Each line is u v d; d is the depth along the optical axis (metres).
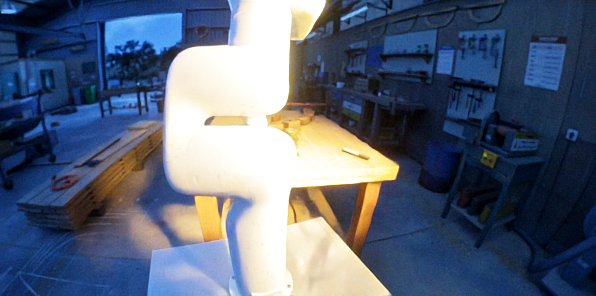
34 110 2.870
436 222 1.719
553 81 1.126
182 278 0.367
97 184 1.441
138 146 2.284
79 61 7.142
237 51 0.231
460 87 2.151
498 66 1.642
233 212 0.285
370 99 3.056
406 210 1.901
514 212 1.557
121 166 1.864
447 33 2.246
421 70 2.657
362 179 0.818
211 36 8.806
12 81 4.262
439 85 2.532
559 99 1.100
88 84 7.702
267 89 0.244
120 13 7.159
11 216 1.056
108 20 6.935
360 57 4.466
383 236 1.566
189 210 1.701
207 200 0.748
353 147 1.025
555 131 1.163
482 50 1.793
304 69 9.551
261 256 0.289
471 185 2.115
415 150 3.104
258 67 0.234
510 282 1.006
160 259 0.400
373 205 0.941
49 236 1.042
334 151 0.956
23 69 4.578
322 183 0.782
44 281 0.731
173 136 0.227
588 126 0.886
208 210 0.764
